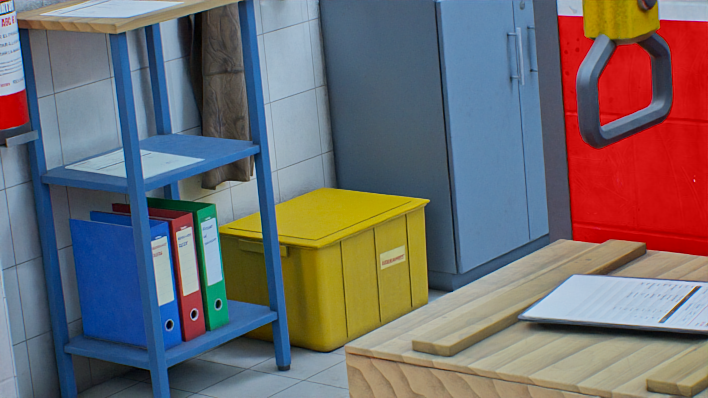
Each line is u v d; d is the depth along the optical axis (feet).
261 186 17.184
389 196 19.019
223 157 16.754
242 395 17.072
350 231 17.955
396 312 18.620
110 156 17.130
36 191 16.785
